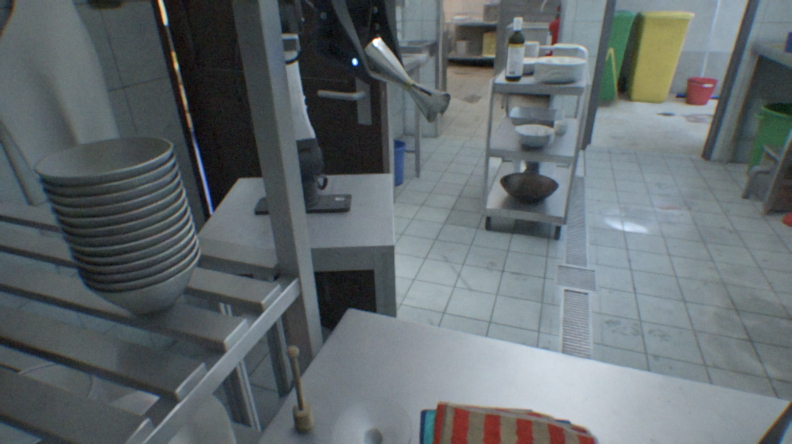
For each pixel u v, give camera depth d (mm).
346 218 912
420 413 497
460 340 600
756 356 1706
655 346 1764
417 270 2265
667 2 5176
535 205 2532
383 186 1051
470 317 1940
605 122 4511
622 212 2776
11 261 1226
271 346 1317
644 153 3697
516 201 2582
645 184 3147
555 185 2588
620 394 517
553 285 2130
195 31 1548
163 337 1779
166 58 1611
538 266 2274
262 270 574
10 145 1186
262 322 508
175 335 471
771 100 3215
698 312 1937
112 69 1428
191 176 1805
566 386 529
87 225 402
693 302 1998
